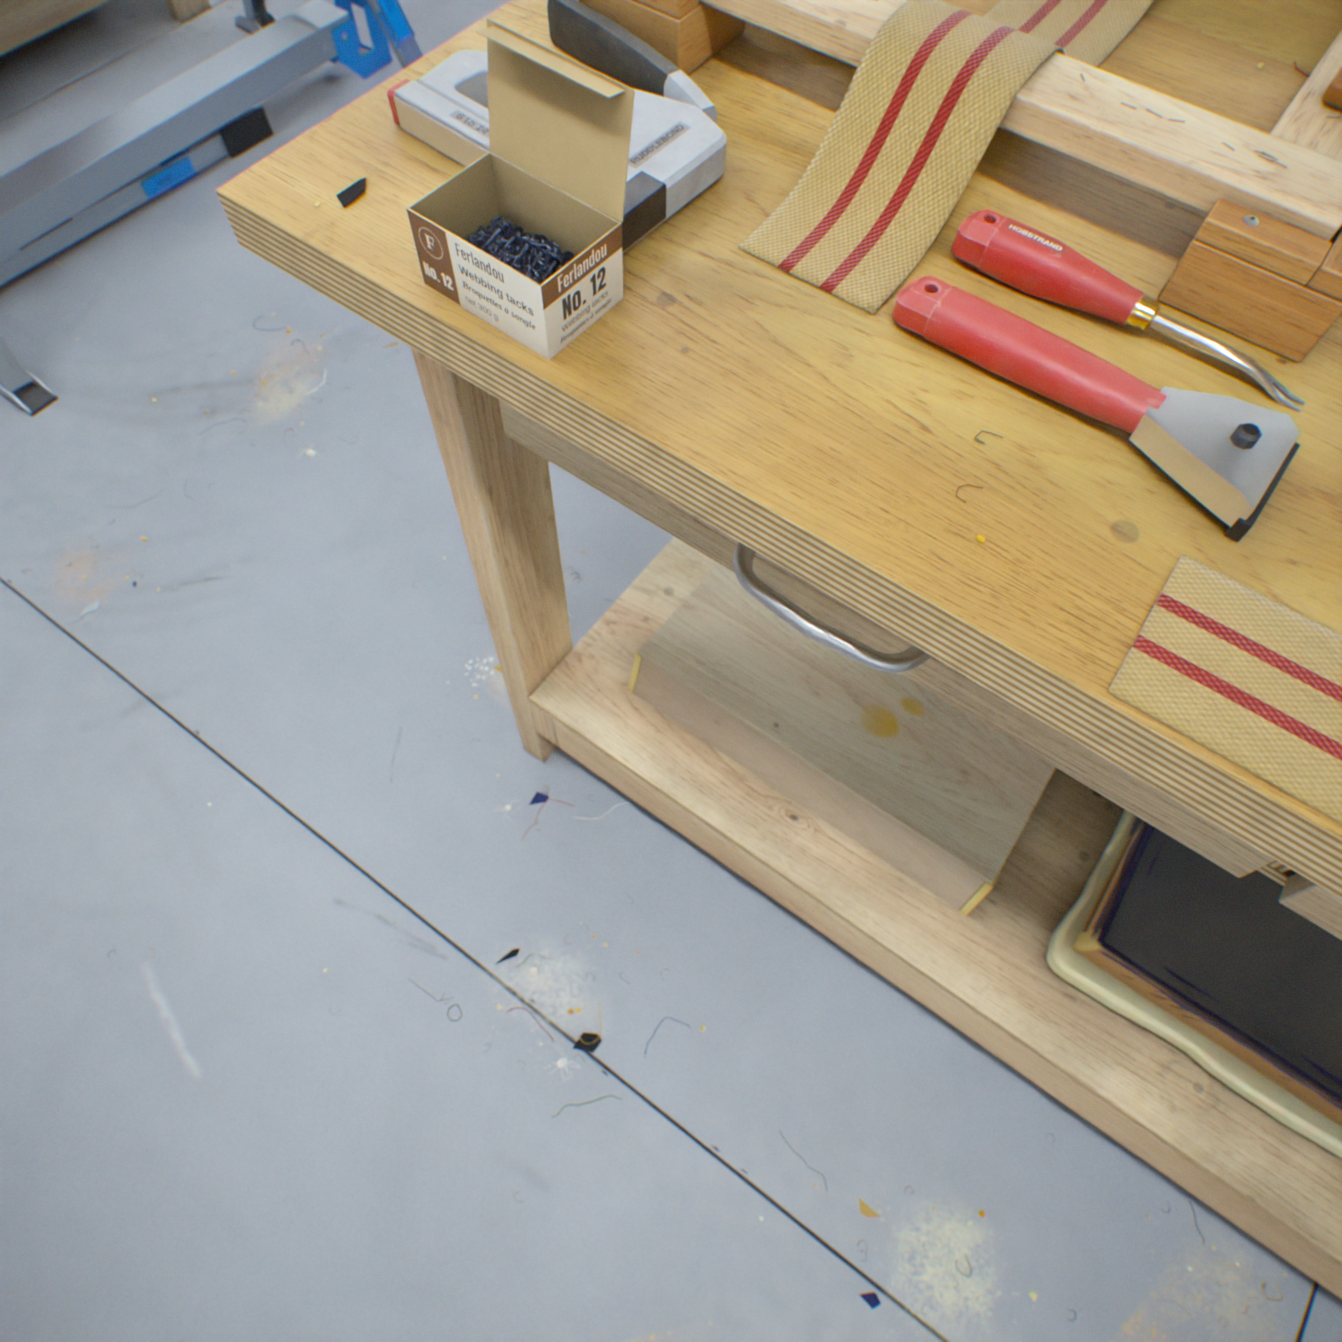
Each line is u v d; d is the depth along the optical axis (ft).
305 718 4.361
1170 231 1.818
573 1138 3.559
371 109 1.937
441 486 5.031
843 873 3.367
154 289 5.693
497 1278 3.341
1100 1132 3.617
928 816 3.229
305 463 5.082
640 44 1.897
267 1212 3.418
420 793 4.201
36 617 4.580
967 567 1.426
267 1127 3.550
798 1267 3.381
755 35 2.106
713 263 1.739
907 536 1.451
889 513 1.471
